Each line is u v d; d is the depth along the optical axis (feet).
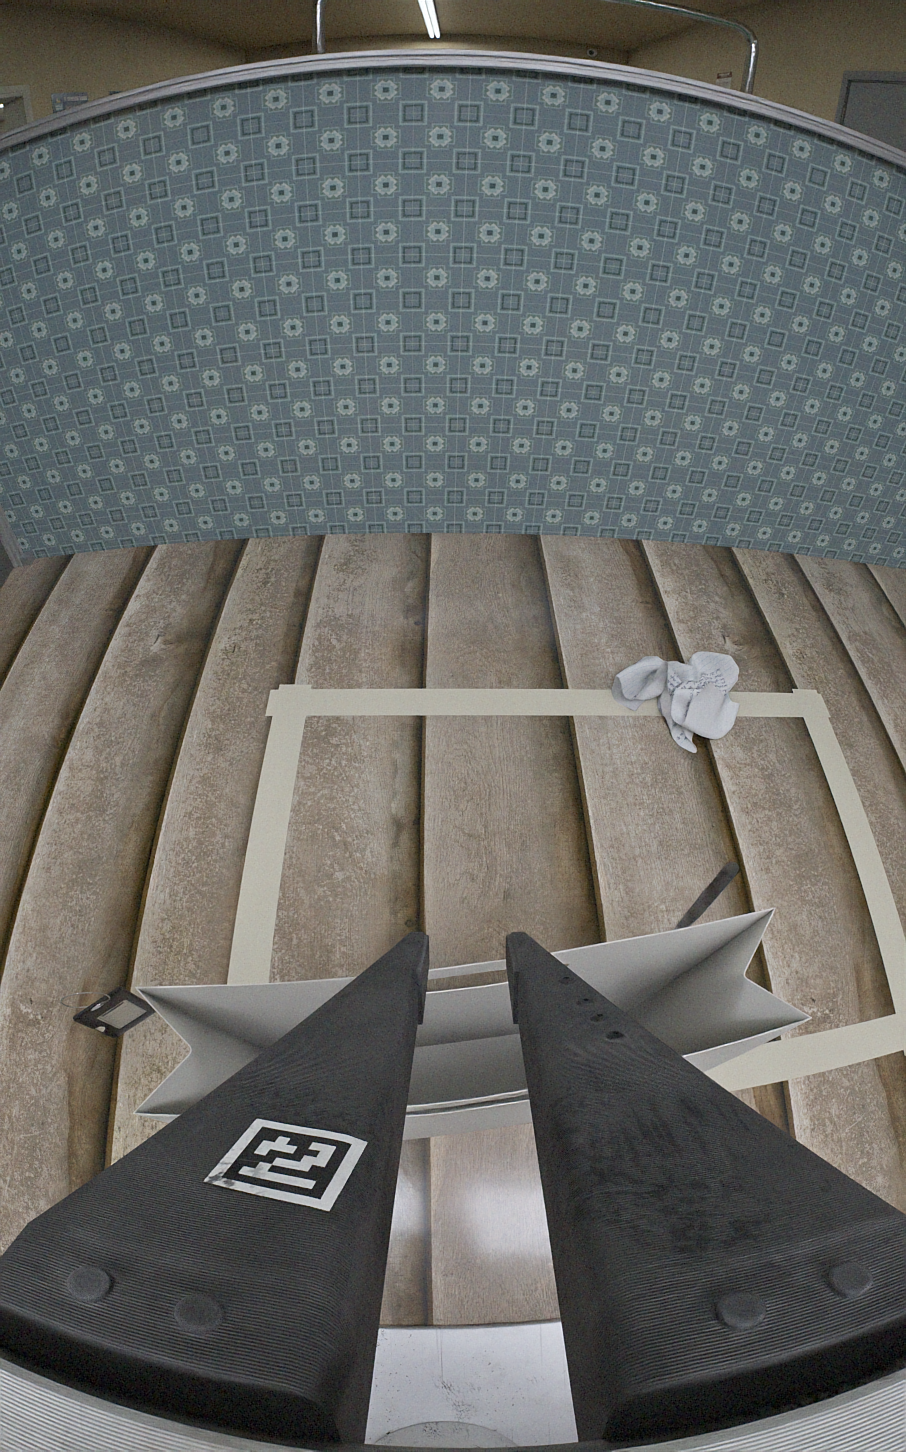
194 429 2.456
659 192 1.697
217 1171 0.183
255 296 2.000
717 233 1.810
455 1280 1.236
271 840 2.003
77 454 2.455
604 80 1.344
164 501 2.746
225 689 2.381
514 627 2.640
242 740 2.238
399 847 2.015
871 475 2.680
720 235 1.815
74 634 2.552
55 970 1.661
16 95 4.811
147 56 7.615
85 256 1.712
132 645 2.514
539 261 1.957
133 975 1.688
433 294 2.064
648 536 3.066
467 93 1.403
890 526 2.932
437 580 2.806
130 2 5.217
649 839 2.064
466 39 12.486
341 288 2.016
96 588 2.746
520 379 2.381
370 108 1.432
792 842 2.066
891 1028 1.641
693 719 2.240
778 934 1.858
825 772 2.253
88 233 1.636
